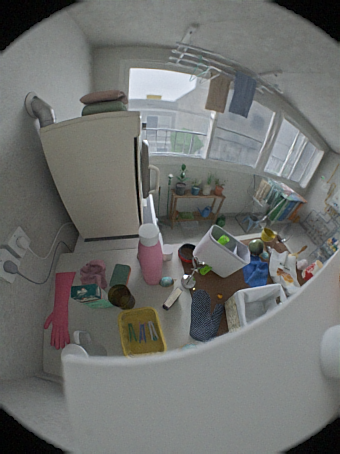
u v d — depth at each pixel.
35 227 0.356
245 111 0.802
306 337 0.061
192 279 0.526
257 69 0.485
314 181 2.091
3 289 0.153
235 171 1.688
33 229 0.343
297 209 2.317
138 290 0.479
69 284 0.421
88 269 0.494
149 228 0.357
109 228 0.644
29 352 0.142
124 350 0.268
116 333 0.344
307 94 0.434
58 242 0.523
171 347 0.337
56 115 0.347
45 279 0.375
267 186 1.593
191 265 0.591
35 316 0.250
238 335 0.074
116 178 0.459
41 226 0.396
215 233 0.554
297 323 0.074
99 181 0.446
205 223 2.195
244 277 0.562
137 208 0.595
